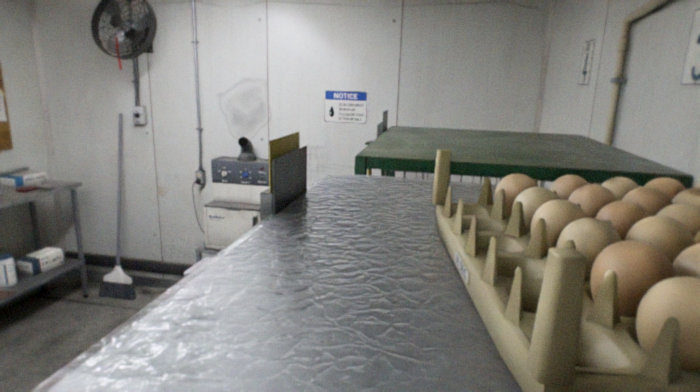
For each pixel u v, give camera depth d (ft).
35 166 11.397
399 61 9.731
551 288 0.635
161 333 0.917
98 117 11.342
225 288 1.121
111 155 11.517
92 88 11.193
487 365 0.845
